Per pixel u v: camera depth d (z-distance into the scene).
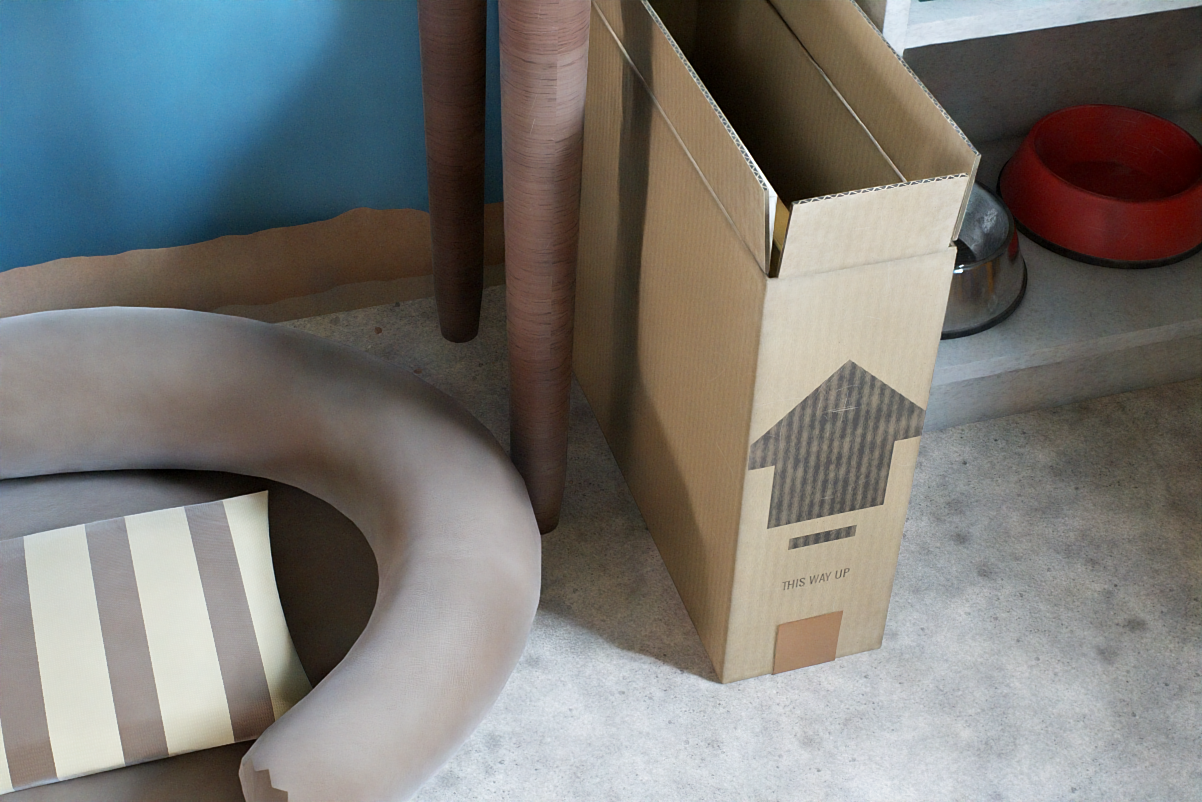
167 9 1.420
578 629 1.383
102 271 1.549
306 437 1.352
